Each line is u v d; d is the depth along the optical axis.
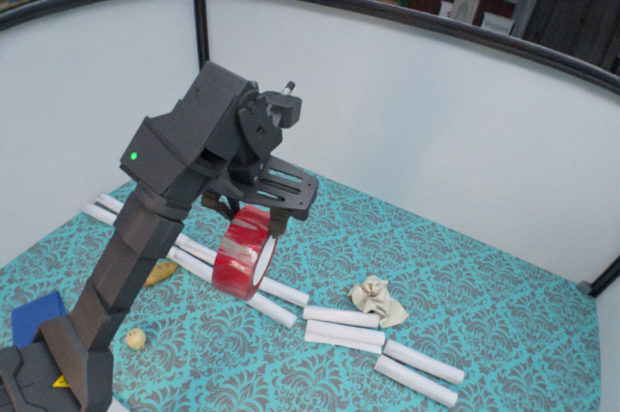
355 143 1.031
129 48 0.866
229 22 1.003
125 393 0.598
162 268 0.785
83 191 0.919
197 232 0.926
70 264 0.800
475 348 0.737
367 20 0.804
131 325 0.704
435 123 0.869
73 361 0.241
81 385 0.234
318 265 0.879
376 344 0.726
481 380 0.680
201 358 0.669
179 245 0.876
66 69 0.734
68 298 0.730
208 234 0.924
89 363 0.241
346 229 0.989
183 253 0.833
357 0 0.760
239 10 0.962
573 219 0.812
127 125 0.970
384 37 0.808
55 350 0.253
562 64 0.624
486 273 0.910
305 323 0.752
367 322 0.739
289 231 0.961
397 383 0.667
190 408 0.595
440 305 0.819
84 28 0.729
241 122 0.242
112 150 0.957
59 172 0.827
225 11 0.987
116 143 0.960
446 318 0.792
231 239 0.390
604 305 0.806
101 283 0.253
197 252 0.832
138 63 0.914
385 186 1.067
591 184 0.741
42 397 0.233
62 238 0.858
